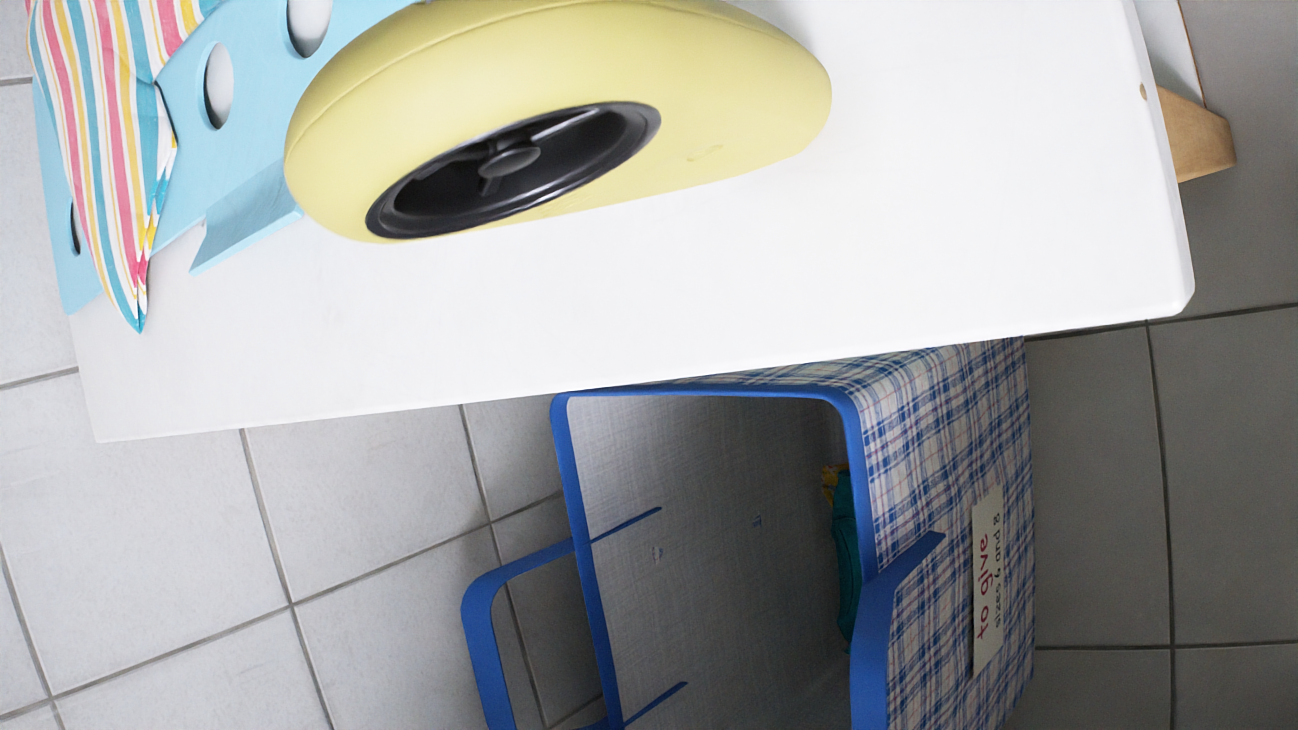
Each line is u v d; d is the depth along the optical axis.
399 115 0.098
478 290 0.252
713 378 0.658
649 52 0.107
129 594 0.544
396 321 0.279
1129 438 0.815
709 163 0.164
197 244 0.362
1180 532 0.793
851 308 0.184
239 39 0.299
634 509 0.785
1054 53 0.148
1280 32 0.645
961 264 0.168
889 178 0.173
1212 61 0.694
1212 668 0.784
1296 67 0.643
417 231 0.133
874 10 0.167
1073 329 0.834
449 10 0.096
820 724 0.926
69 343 0.533
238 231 0.301
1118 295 0.150
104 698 0.516
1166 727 0.823
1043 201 0.155
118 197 0.385
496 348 0.252
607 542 0.759
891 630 0.602
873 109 0.172
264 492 0.634
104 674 0.519
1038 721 0.921
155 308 0.406
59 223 0.474
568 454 0.725
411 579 0.721
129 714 0.527
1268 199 0.687
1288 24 0.638
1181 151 0.347
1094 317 0.154
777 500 0.949
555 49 0.099
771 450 0.945
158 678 0.549
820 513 1.010
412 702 0.703
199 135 0.330
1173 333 0.770
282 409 0.337
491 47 0.096
